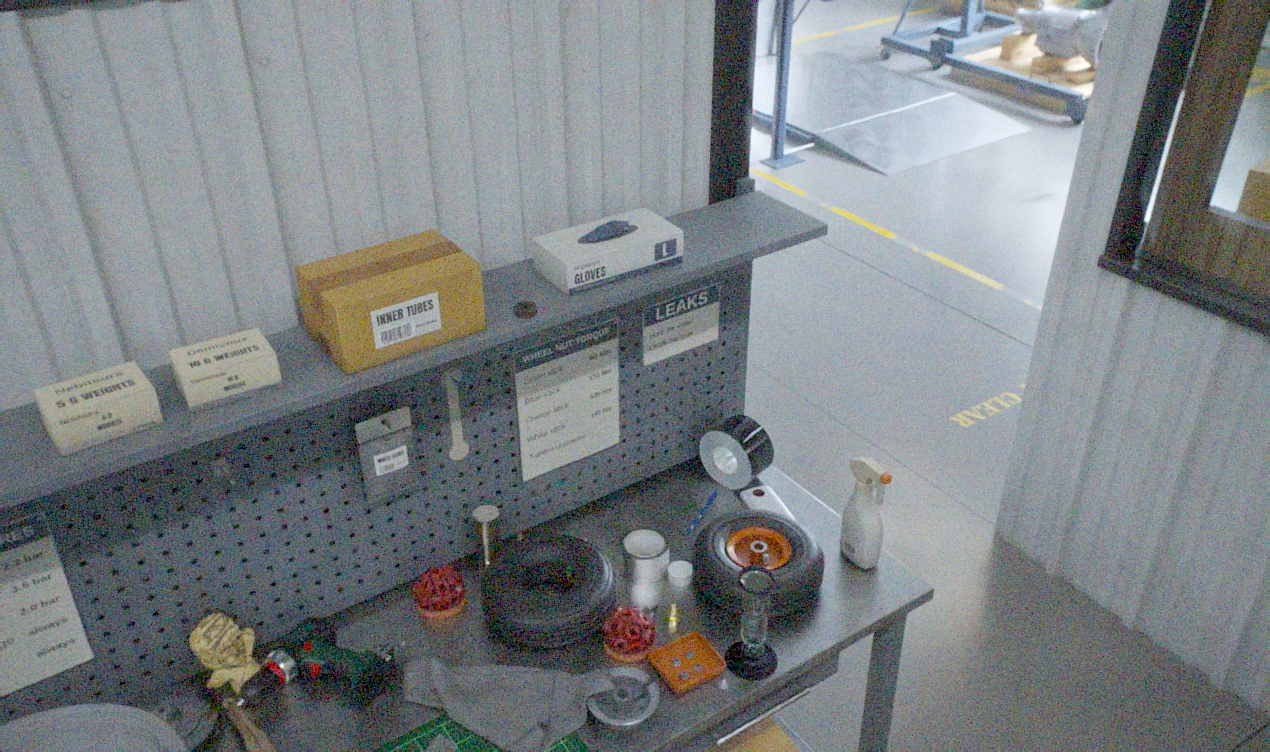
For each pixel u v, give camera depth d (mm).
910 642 3318
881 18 9065
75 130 1578
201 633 1940
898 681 3194
